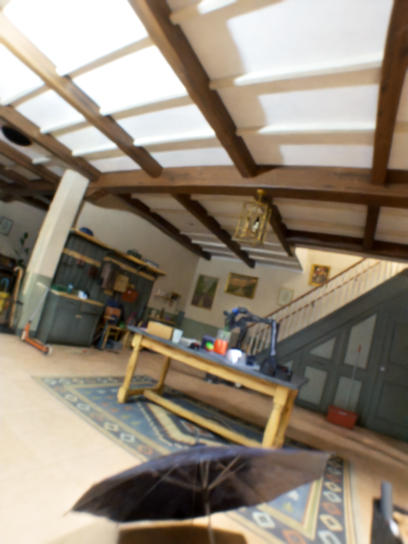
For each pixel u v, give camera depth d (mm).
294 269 6636
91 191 4310
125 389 2700
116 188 4080
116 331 5677
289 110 2052
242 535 1287
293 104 1977
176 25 1551
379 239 3703
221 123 2221
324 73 1570
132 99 2412
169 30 1511
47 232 4078
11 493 1119
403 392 4103
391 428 4038
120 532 1104
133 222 5608
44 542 959
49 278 4087
